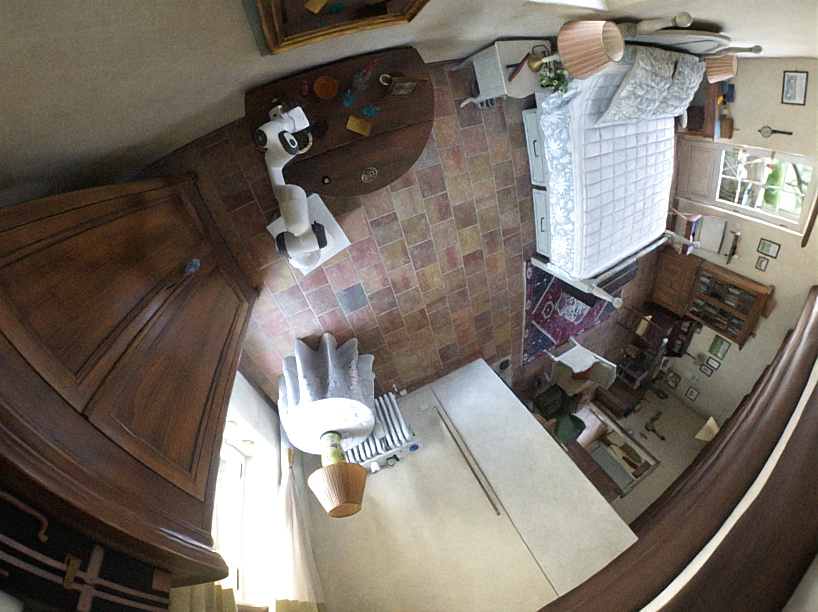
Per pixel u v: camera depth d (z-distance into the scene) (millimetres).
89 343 550
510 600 1361
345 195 1510
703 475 1323
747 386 3177
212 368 1171
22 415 290
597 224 2218
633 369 5663
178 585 546
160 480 588
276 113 966
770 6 449
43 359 386
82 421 435
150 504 506
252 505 1891
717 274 3189
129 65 455
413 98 1359
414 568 1727
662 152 2130
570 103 1670
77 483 331
